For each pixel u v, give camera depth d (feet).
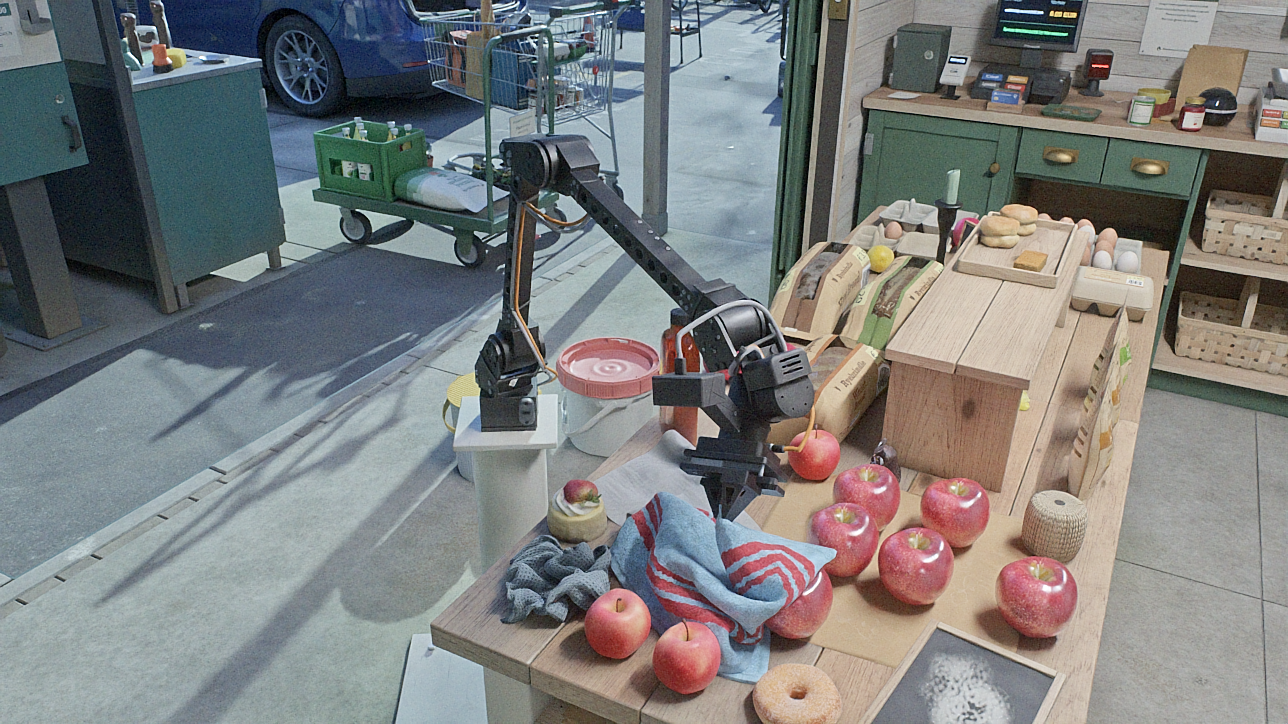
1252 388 10.815
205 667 7.284
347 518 8.952
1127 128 10.264
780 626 3.660
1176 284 12.448
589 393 9.526
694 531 3.994
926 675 3.591
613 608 3.635
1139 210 12.309
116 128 12.138
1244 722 6.972
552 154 4.440
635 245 4.149
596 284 14.003
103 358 11.746
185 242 12.859
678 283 3.968
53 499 9.172
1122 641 7.685
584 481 4.301
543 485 5.928
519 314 5.228
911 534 3.961
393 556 8.475
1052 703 3.464
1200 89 10.851
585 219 4.606
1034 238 5.957
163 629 7.634
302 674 7.237
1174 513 9.231
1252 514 9.238
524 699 3.942
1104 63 11.467
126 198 12.591
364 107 23.780
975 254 5.693
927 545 3.908
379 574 8.259
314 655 7.411
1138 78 11.816
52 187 13.235
